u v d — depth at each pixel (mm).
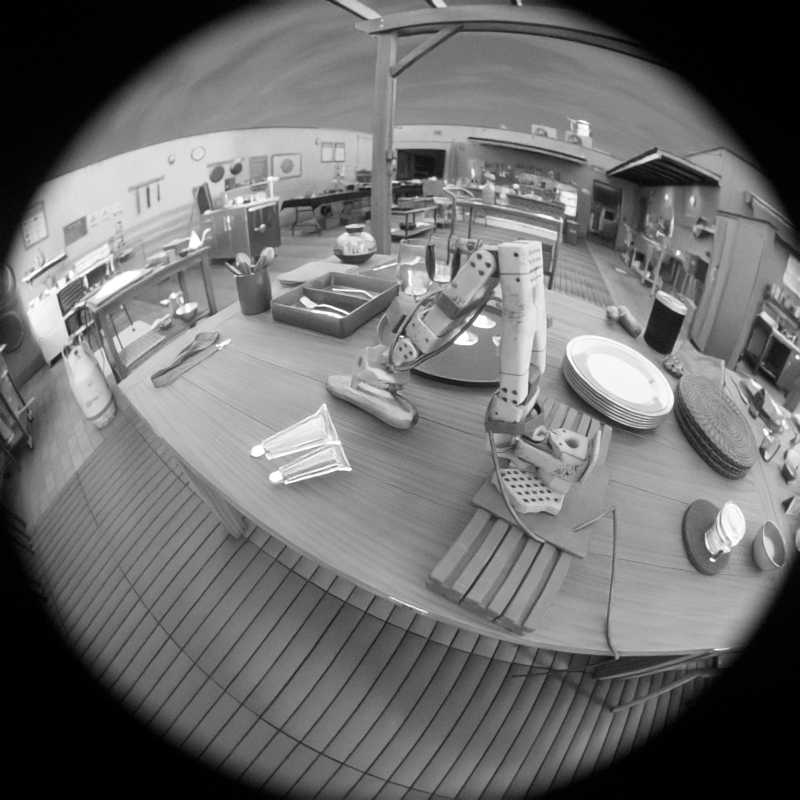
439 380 556
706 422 418
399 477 409
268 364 596
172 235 3747
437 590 282
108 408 1355
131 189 2455
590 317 853
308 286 827
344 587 927
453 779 318
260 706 501
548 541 288
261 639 721
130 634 523
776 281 1650
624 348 613
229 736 353
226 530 1037
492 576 266
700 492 350
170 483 1158
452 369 590
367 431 470
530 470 339
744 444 359
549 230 6178
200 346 655
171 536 955
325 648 738
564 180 6804
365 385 487
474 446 453
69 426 1292
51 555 562
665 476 390
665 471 398
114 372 1656
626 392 504
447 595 275
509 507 298
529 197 5799
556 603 266
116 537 847
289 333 692
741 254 1389
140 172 2432
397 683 654
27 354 1623
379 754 424
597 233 9701
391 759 398
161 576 796
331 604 871
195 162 3331
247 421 473
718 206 1867
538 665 667
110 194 2133
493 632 250
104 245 2512
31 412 1297
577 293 3286
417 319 318
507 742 425
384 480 404
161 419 460
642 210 5895
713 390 511
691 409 450
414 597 284
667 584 244
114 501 990
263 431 459
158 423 452
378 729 502
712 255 1933
